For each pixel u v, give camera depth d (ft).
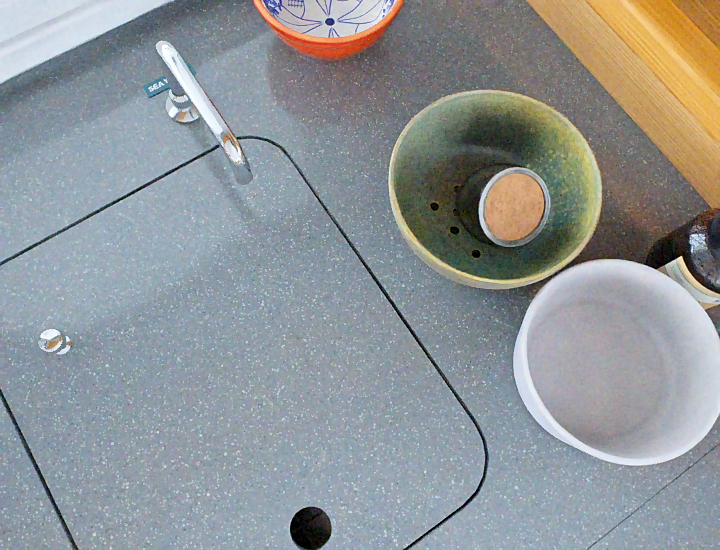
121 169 1.701
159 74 1.802
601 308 1.600
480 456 1.496
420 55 1.856
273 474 1.465
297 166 1.743
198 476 1.458
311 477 1.466
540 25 1.908
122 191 1.680
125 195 1.684
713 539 1.452
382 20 1.632
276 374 1.541
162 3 1.806
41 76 1.786
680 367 1.521
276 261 1.636
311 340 1.572
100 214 1.660
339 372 1.548
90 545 1.402
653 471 1.496
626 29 1.620
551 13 1.872
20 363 1.526
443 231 1.632
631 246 1.683
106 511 1.426
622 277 1.514
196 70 1.811
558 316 1.589
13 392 1.504
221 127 1.364
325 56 1.698
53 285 1.593
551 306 1.591
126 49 1.825
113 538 1.409
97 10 1.696
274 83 1.807
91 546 1.402
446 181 1.677
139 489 1.444
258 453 1.479
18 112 1.745
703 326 1.439
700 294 1.481
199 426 1.494
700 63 1.516
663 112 1.698
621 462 1.319
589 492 1.475
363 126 1.772
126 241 1.638
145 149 1.723
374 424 1.511
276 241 1.654
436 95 1.814
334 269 1.634
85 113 1.752
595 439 1.492
